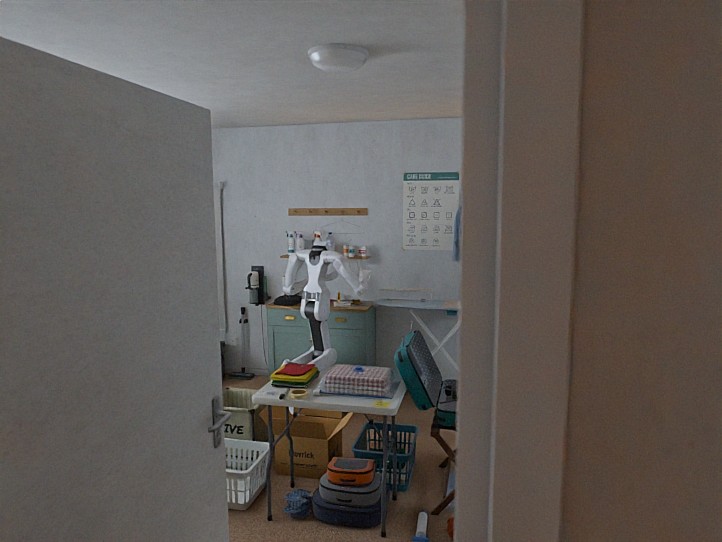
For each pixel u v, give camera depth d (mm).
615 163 480
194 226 1556
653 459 505
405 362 2835
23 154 956
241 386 4963
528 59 472
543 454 513
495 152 503
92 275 1140
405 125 4648
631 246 486
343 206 4874
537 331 500
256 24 2154
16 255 946
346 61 2485
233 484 3201
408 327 4874
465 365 536
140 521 1322
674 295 482
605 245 491
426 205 4692
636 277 488
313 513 2881
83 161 1106
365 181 4796
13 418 945
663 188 473
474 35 494
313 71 2929
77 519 1106
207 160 1624
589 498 524
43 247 1007
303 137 4881
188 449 1545
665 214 476
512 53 474
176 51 2518
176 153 1454
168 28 2188
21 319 960
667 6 454
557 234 485
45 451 1019
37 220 991
